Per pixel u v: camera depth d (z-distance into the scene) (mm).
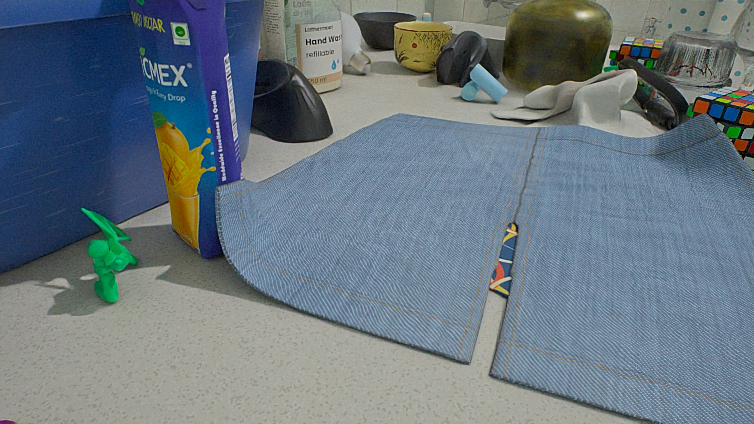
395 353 238
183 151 267
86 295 269
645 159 440
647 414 208
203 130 261
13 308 259
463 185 387
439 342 241
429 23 734
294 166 410
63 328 247
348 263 296
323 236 320
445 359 236
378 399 215
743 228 342
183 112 256
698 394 218
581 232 330
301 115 467
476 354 239
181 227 304
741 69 892
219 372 225
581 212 354
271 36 704
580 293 274
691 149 417
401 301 267
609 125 486
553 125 519
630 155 446
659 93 497
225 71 263
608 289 278
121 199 325
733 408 212
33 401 209
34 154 267
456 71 651
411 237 320
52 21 230
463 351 236
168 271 290
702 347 243
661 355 237
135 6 243
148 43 245
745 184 379
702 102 416
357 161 425
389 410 210
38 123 262
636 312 261
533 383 221
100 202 313
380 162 424
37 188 276
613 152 449
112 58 280
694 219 350
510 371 226
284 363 231
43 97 258
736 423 205
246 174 406
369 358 235
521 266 295
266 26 704
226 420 203
